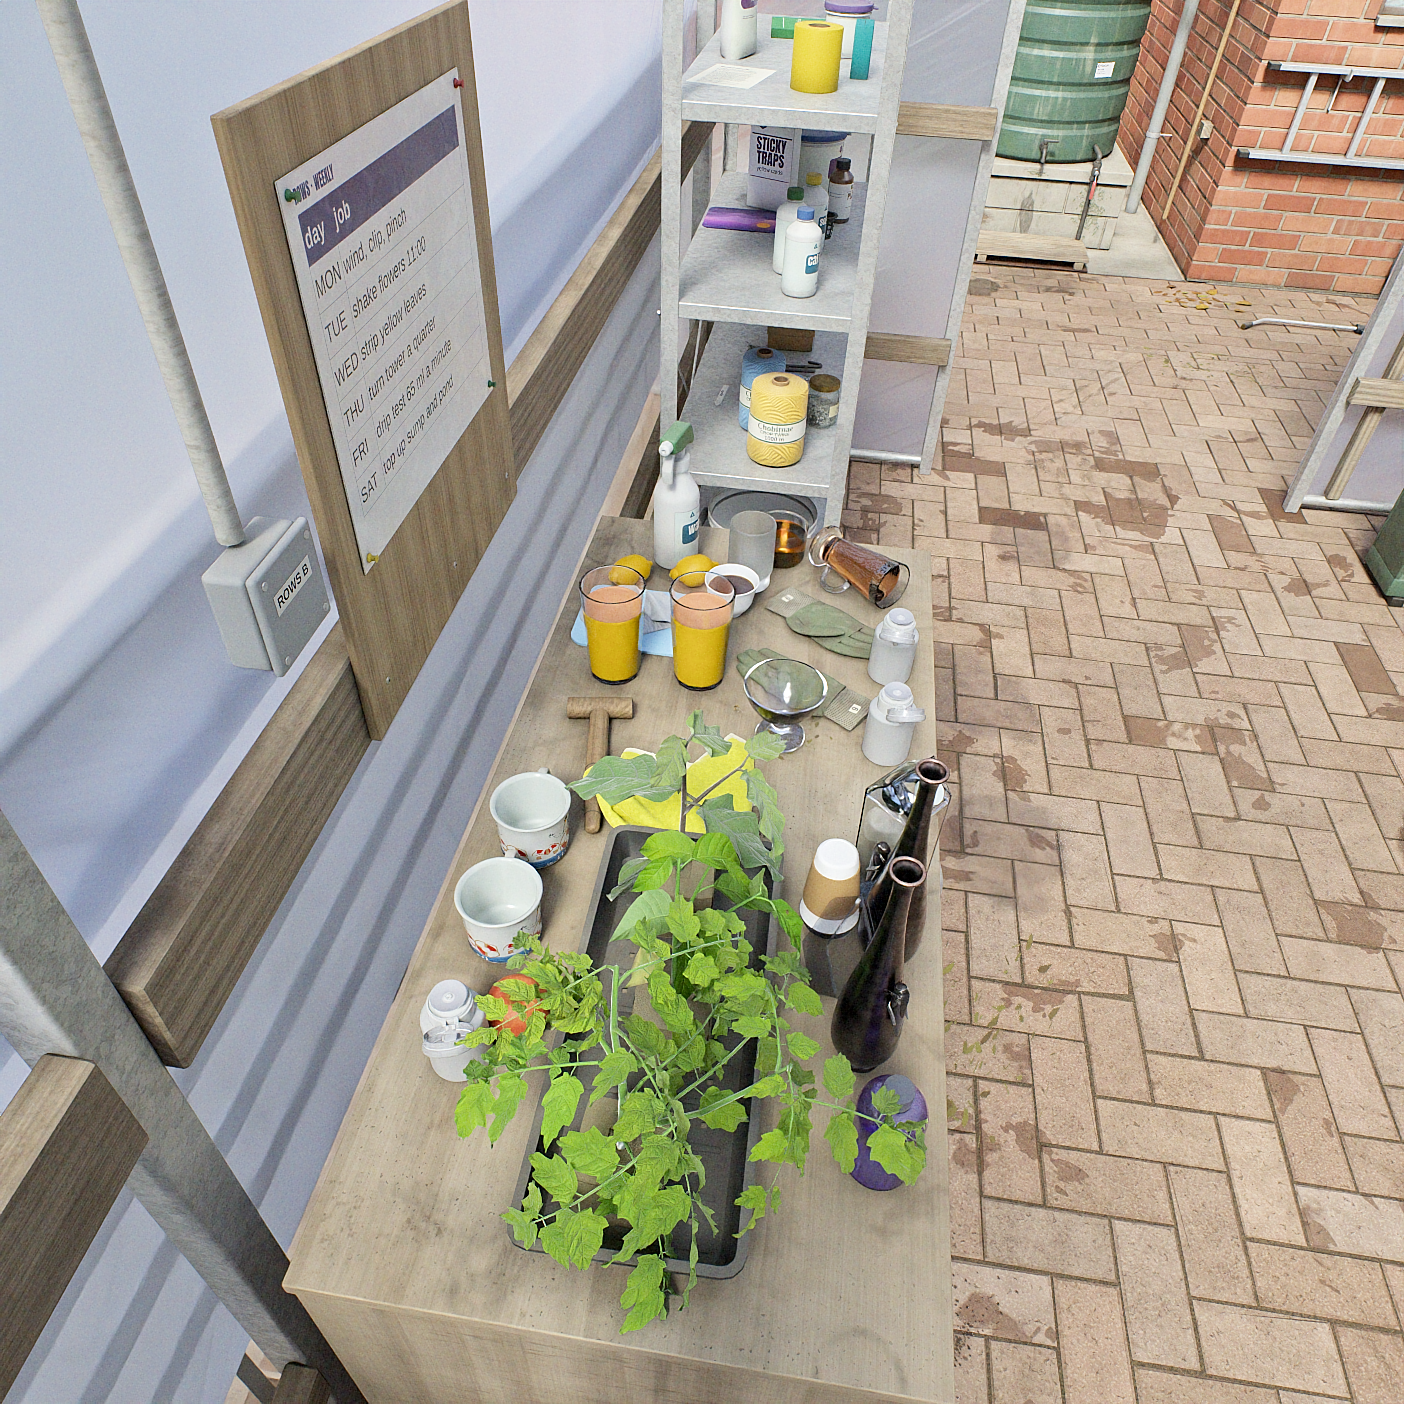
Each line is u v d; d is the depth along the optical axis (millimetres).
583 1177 846
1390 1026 2042
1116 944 2163
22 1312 635
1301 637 2982
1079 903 2241
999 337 4513
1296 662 2890
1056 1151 1831
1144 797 2483
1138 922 2207
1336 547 3339
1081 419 3955
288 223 754
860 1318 845
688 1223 896
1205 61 5232
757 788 975
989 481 3579
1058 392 4126
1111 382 4210
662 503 1547
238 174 691
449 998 934
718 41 2242
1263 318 4697
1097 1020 2028
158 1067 775
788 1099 687
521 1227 793
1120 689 2776
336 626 1018
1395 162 4602
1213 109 5016
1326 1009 2065
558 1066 759
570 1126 954
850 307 2087
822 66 1878
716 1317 842
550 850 1155
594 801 1226
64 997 660
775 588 1598
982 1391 1555
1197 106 5277
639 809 1203
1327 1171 1821
